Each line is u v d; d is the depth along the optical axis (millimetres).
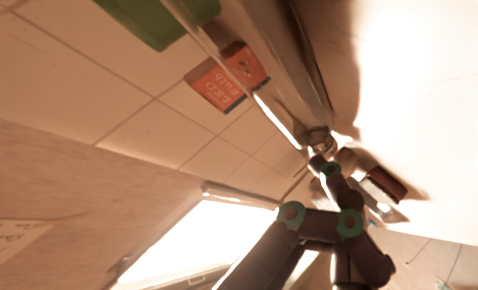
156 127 347
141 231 462
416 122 113
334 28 102
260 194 766
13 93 218
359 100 144
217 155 489
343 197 85
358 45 99
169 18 178
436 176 147
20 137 245
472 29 58
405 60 84
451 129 97
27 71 217
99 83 263
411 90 96
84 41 234
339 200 84
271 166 705
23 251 316
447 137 103
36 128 246
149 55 284
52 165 281
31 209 293
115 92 280
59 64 230
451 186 142
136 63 279
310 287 2157
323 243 79
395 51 85
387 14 74
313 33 120
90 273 428
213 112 412
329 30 107
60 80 237
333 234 65
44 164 275
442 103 88
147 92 308
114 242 427
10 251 302
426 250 2042
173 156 404
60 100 247
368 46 94
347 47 107
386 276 54
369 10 78
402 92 102
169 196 462
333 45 115
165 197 456
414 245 2095
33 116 238
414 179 186
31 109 234
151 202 436
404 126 126
